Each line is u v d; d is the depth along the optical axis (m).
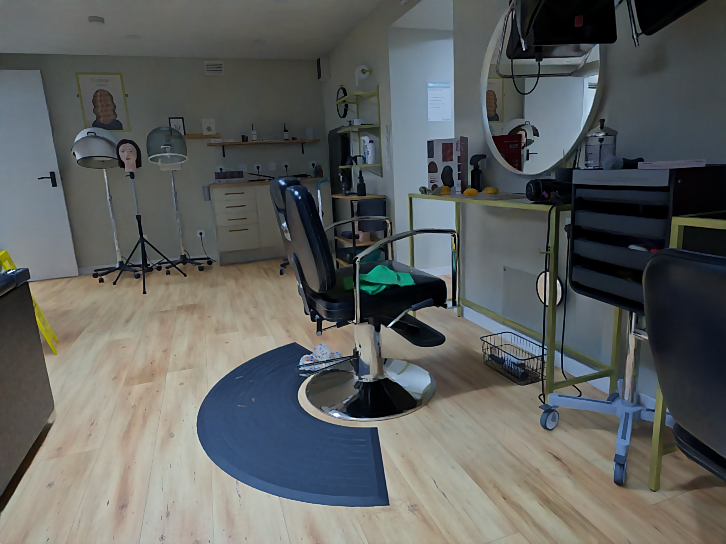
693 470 1.421
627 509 1.280
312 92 5.381
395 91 3.619
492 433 1.669
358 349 1.987
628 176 1.305
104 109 4.719
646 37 1.568
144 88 4.811
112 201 4.904
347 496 1.374
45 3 3.226
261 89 5.191
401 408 1.830
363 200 3.801
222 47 4.588
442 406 1.871
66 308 3.627
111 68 4.683
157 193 5.033
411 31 3.574
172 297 3.788
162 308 3.485
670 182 1.211
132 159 3.985
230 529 1.284
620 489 1.357
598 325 1.914
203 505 1.383
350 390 1.956
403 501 1.355
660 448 1.309
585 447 1.560
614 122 1.726
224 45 4.520
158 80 4.840
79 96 4.621
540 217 2.167
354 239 3.902
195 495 1.428
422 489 1.401
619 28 1.660
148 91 4.828
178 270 4.492
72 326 3.167
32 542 1.275
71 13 3.444
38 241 4.651
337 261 4.498
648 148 1.609
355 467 1.505
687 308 0.755
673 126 1.516
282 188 1.667
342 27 4.144
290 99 5.314
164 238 5.140
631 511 1.272
